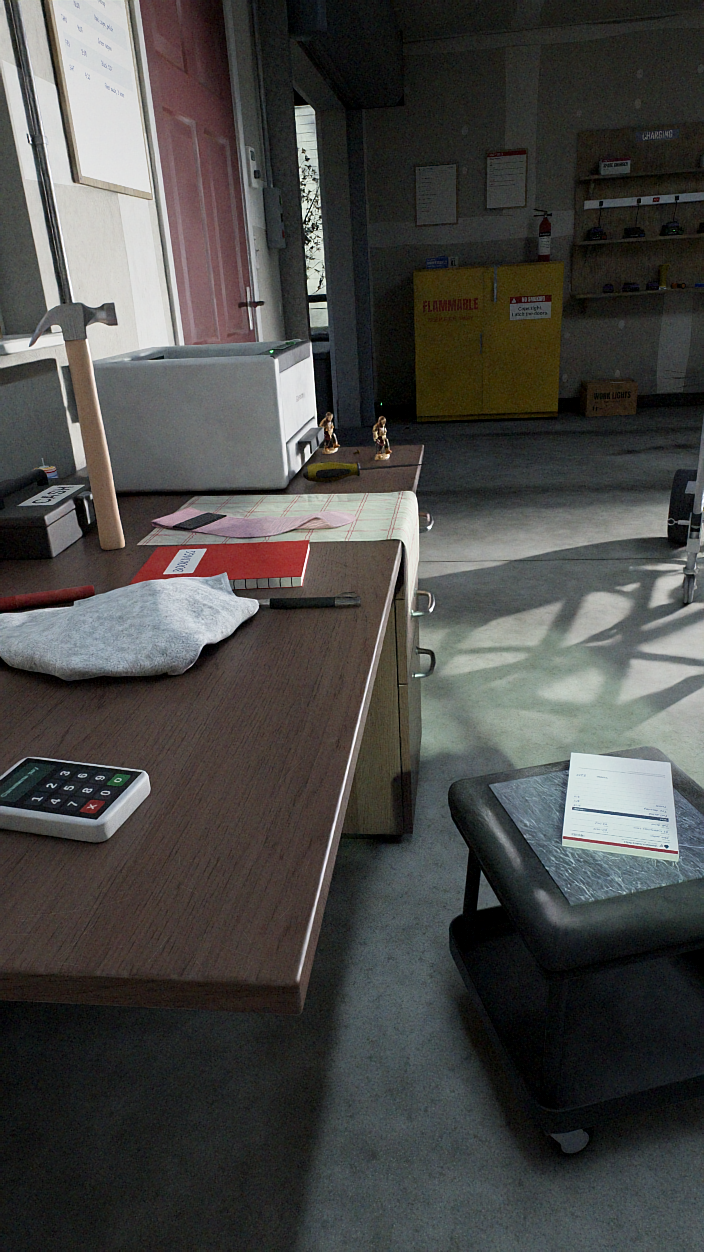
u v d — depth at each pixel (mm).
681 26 5743
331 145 5820
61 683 791
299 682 766
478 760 2009
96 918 492
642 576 3125
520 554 3443
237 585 1007
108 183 1881
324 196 5949
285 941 466
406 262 6513
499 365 6303
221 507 1384
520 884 1016
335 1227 1043
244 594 992
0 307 1640
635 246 6272
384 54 4572
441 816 1810
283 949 461
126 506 1428
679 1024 1182
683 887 993
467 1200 1065
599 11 5534
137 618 822
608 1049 1151
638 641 2592
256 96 3283
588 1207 1050
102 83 1855
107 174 1875
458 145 6165
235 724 699
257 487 1460
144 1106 1209
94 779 600
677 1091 1067
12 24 1517
